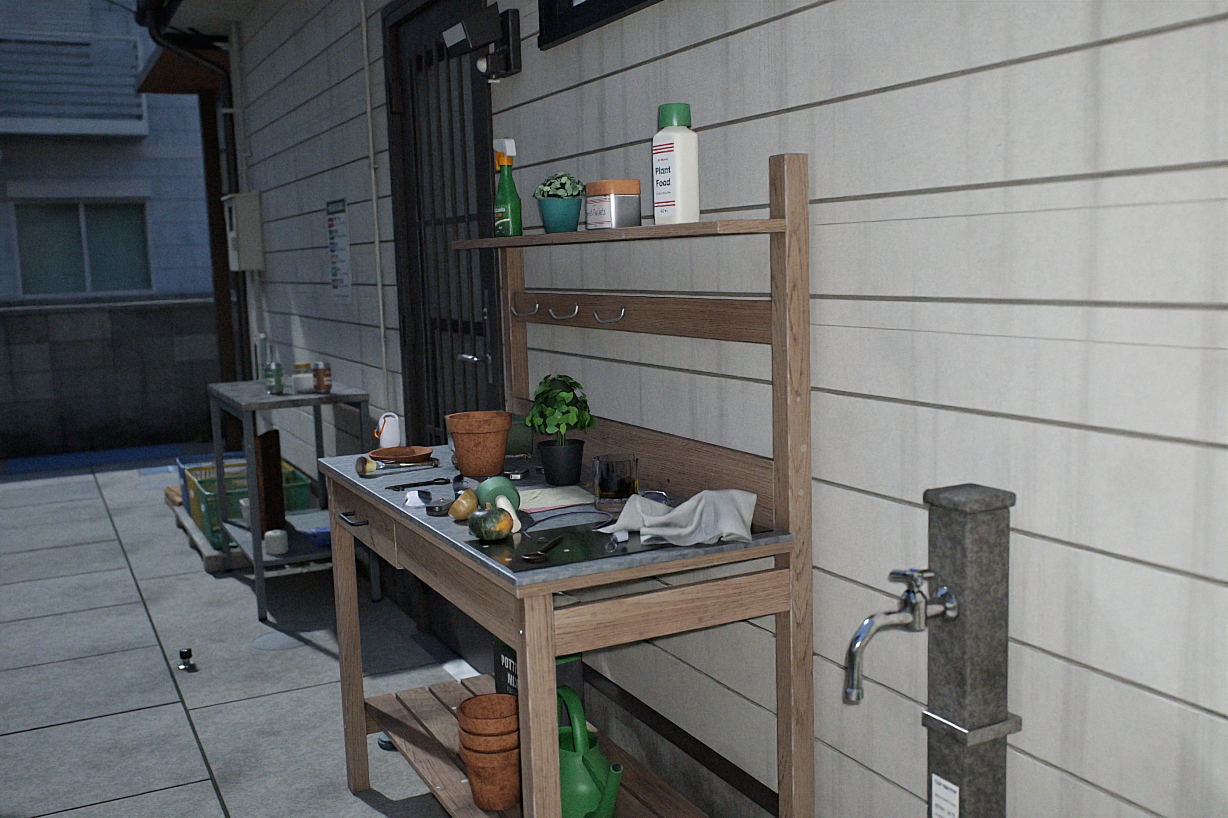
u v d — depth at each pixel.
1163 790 1.380
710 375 2.223
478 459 2.450
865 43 1.731
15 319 8.128
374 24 3.936
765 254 2.011
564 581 1.703
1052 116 1.436
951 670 1.550
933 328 1.657
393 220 3.899
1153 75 1.305
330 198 4.691
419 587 4.026
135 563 5.153
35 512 6.341
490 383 3.296
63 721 3.360
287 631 4.115
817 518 1.946
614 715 2.747
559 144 2.714
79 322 8.312
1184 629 1.335
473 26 2.778
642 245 2.401
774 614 2.088
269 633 4.100
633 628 1.776
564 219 2.383
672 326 2.200
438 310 3.634
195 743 3.175
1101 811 1.466
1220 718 1.307
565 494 2.232
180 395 8.672
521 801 2.295
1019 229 1.499
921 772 1.768
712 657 2.299
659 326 2.245
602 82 2.494
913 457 1.719
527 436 2.696
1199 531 1.306
